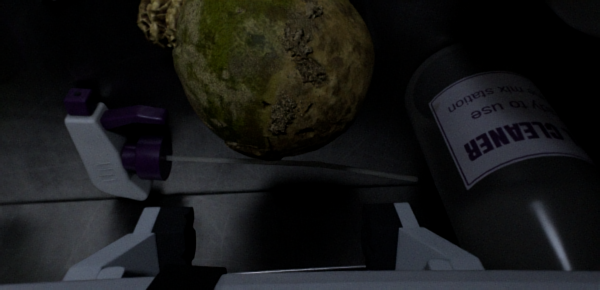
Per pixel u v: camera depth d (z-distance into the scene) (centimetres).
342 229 46.0
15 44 37.4
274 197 48.4
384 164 48.3
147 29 33.8
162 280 12.2
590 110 46.3
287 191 49.1
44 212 46.3
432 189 50.0
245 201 48.0
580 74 43.7
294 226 46.0
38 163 44.4
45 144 43.2
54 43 37.6
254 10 27.9
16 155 43.7
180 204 47.4
